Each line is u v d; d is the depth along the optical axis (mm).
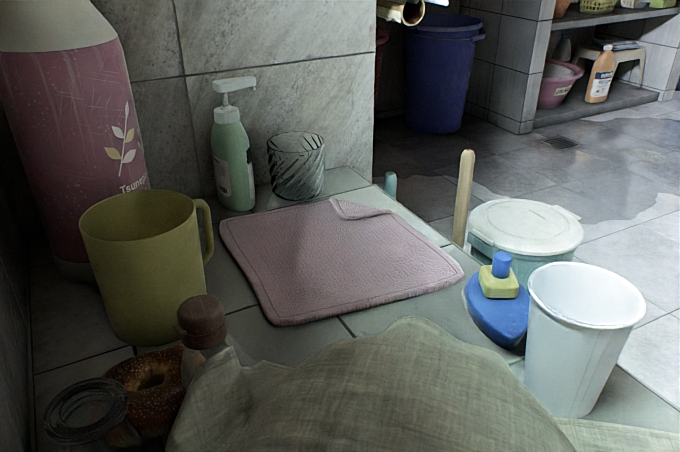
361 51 845
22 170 695
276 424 335
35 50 493
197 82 748
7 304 516
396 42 2360
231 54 753
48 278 640
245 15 738
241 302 597
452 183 1895
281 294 599
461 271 633
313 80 829
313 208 771
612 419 457
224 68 757
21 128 534
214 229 736
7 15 494
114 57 544
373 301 586
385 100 2468
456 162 2054
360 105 888
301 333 552
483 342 539
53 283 631
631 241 1554
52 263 667
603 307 461
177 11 697
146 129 744
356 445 312
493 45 2301
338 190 838
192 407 346
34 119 524
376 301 585
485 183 1893
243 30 746
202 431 345
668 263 1457
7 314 504
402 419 322
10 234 648
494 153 2131
